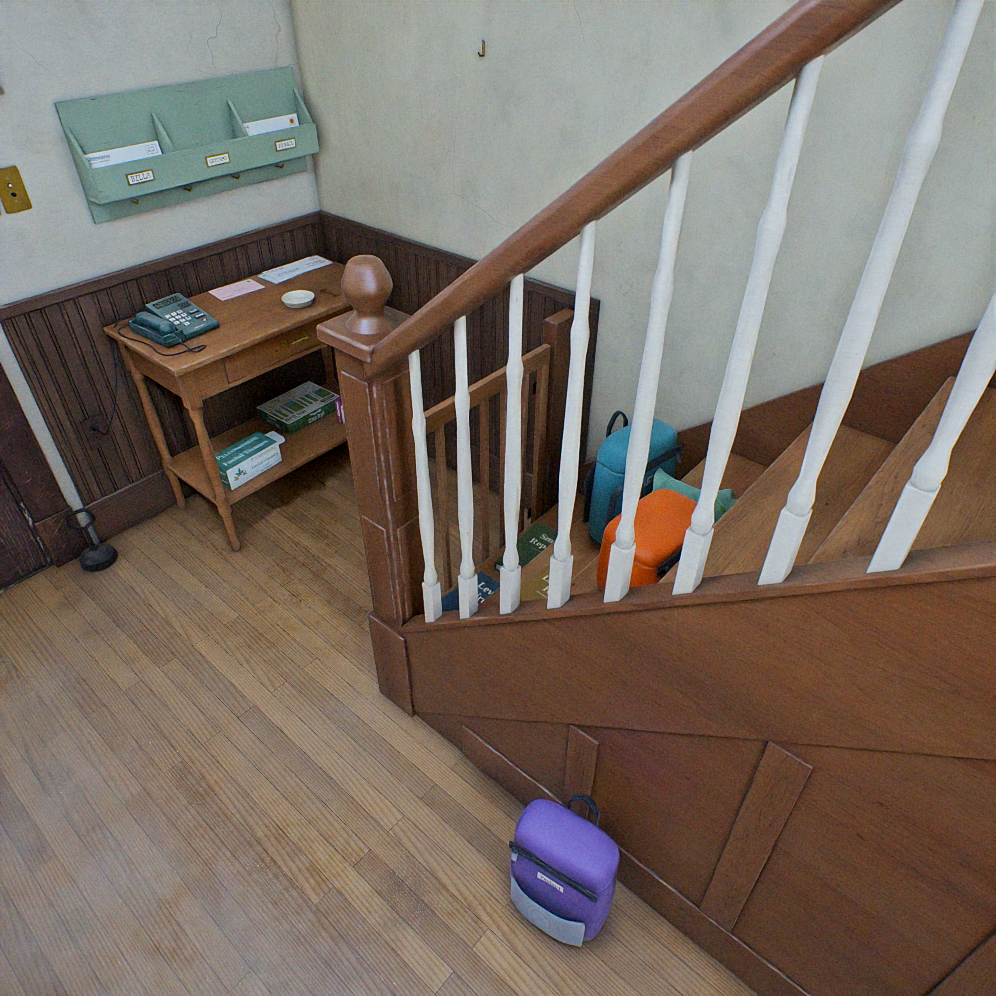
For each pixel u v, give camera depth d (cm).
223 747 198.8
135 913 165.6
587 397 231.3
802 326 175.5
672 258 87.1
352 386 144.8
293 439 278.1
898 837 105.9
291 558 257.7
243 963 157.5
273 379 293.6
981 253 144.5
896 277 156.7
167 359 215.0
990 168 137.2
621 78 176.1
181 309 230.8
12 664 221.4
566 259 212.5
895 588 86.4
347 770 193.2
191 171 226.1
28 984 154.6
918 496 79.8
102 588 246.5
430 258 248.9
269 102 244.8
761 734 114.0
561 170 199.4
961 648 84.4
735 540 145.3
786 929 135.7
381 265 133.1
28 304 213.8
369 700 210.6
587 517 203.6
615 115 181.6
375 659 202.9
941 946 110.7
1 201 199.8
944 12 131.0
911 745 95.8
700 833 139.5
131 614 237.2
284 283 259.8
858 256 159.8
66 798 187.4
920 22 133.9
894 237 69.8
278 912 165.6
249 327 231.7
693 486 191.7
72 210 214.1
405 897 168.0
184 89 222.7
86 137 208.0
